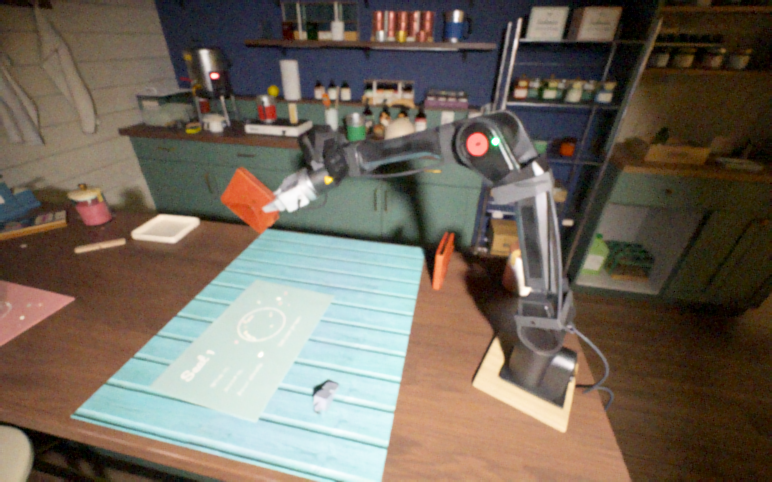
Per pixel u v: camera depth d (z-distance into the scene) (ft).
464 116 6.849
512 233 7.334
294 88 7.356
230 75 7.923
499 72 6.612
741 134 6.355
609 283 6.934
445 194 6.385
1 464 2.299
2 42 5.077
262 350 1.995
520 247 1.524
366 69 7.238
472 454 1.527
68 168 6.163
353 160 1.915
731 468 4.270
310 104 7.381
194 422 1.629
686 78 6.096
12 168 5.374
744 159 5.932
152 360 1.936
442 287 2.552
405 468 1.474
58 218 3.295
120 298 2.398
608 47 6.186
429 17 6.296
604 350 5.875
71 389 1.779
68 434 1.648
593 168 6.723
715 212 5.664
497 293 2.501
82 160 6.380
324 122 7.524
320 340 2.081
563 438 1.594
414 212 6.749
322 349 2.021
